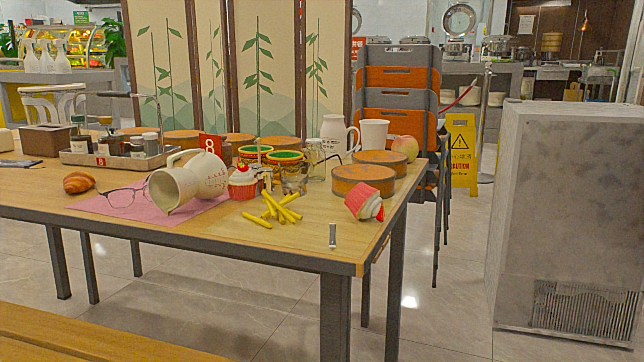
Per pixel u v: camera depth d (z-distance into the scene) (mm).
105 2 10670
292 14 2526
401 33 7174
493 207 2023
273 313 1900
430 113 1924
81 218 878
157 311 1914
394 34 7215
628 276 1608
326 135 1323
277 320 1852
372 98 2012
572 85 7090
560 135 1541
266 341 1719
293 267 808
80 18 7660
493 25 6696
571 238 1623
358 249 739
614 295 1645
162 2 2725
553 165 1572
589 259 1626
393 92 1995
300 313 1901
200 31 2731
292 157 1133
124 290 2079
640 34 3262
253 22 2504
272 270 2268
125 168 1213
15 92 3109
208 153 956
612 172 1531
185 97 2896
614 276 1620
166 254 2441
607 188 1549
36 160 1286
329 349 815
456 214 3054
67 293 2010
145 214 890
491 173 4073
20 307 1142
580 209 1589
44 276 2207
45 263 2339
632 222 1558
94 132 1753
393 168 1126
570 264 1648
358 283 2146
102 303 1974
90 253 1911
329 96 2470
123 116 7179
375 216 842
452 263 2354
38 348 987
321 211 911
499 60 5255
